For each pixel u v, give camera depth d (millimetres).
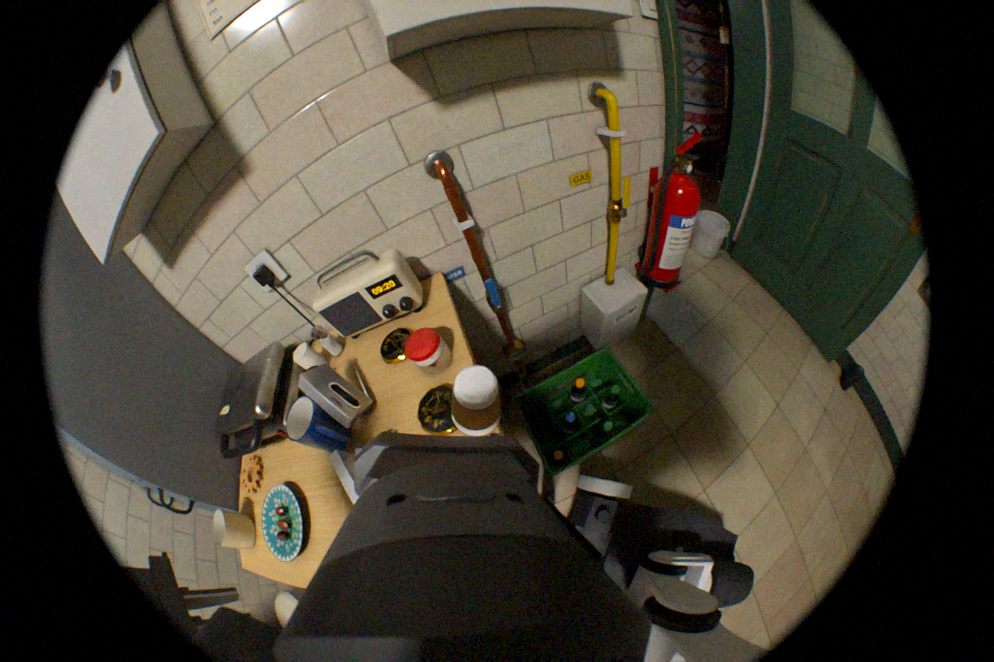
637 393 677
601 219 620
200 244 278
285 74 186
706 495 494
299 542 198
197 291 326
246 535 188
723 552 244
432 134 362
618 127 381
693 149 1562
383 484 63
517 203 515
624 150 483
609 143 462
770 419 512
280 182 307
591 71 327
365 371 429
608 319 705
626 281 734
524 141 419
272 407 336
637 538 428
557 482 765
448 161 399
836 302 346
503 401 1057
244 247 342
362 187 383
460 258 567
